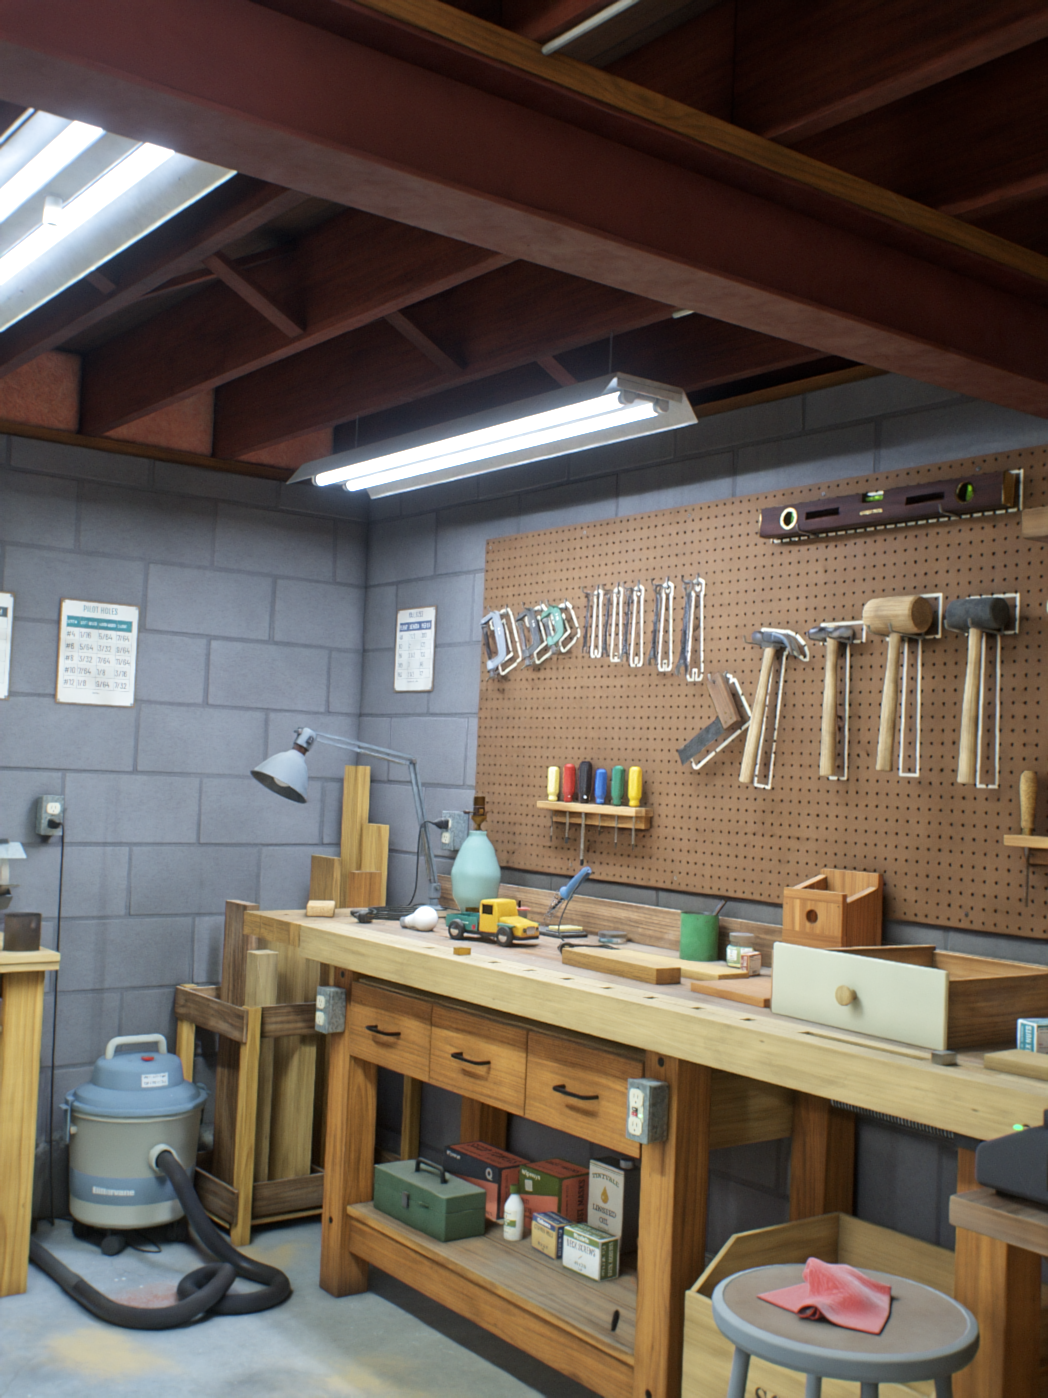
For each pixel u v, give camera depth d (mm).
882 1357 1688
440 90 1759
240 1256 3576
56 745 3995
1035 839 2543
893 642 2809
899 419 2946
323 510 4506
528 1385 3032
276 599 4406
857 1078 2163
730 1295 1868
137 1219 3703
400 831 4338
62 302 3065
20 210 2010
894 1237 2675
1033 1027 2160
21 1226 3417
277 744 4402
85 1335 3192
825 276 2173
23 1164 3422
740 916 3210
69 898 4013
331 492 4524
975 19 1738
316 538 4492
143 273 2713
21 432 3978
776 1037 2295
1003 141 2178
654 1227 2619
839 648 2998
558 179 1868
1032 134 2139
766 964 3112
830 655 2965
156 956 4163
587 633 3599
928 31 1793
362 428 4457
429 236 2686
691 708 3337
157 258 2663
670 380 3347
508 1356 3177
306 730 3791
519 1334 2948
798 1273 1962
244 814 4333
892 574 2901
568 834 3663
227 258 2945
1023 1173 918
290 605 4434
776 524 3099
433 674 4245
